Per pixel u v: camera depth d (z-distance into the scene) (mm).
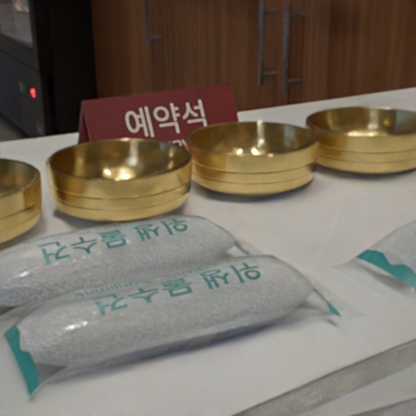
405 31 1316
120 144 529
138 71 2373
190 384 313
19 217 435
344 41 1462
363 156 535
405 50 1323
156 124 583
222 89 612
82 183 453
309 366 324
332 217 482
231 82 1870
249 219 480
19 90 2972
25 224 441
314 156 517
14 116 3130
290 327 355
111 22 2503
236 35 1813
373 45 1392
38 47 2658
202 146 556
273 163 494
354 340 344
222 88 612
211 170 504
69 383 315
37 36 2647
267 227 467
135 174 528
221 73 1907
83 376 320
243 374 319
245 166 493
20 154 616
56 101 2739
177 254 391
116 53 2511
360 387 305
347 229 463
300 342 342
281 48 1654
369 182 543
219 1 1858
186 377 318
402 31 1322
